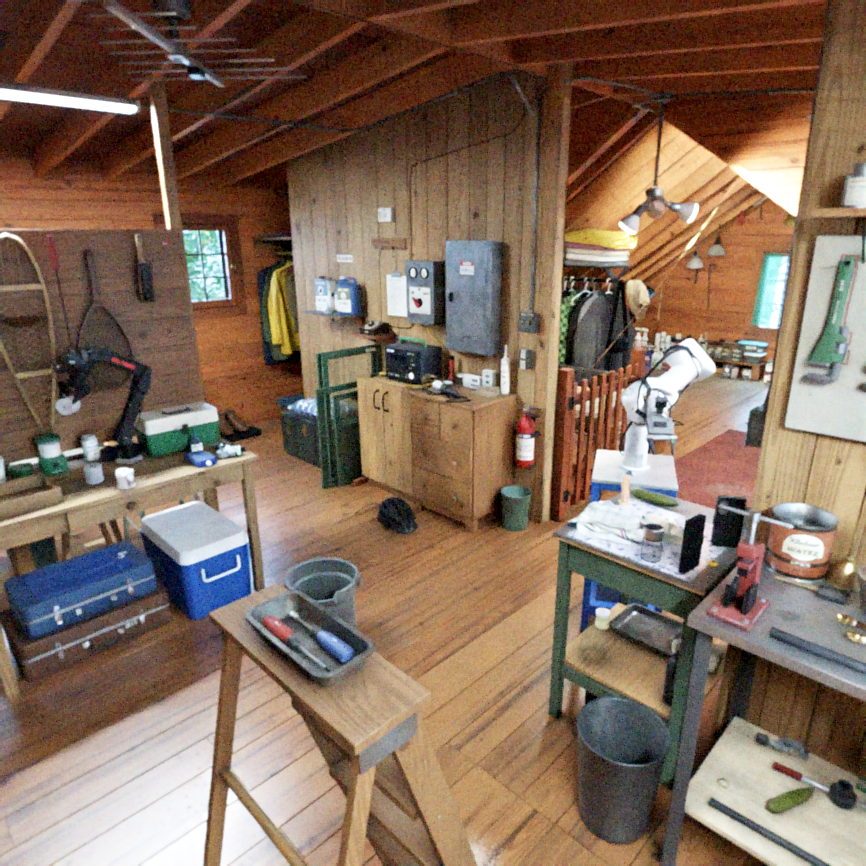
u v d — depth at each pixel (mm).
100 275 2773
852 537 1618
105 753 2132
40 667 2492
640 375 4230
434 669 2548
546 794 1964
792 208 3412
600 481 2523
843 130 1431
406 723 946
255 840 1817
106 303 2816
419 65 3287
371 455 4304
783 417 1673
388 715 910
